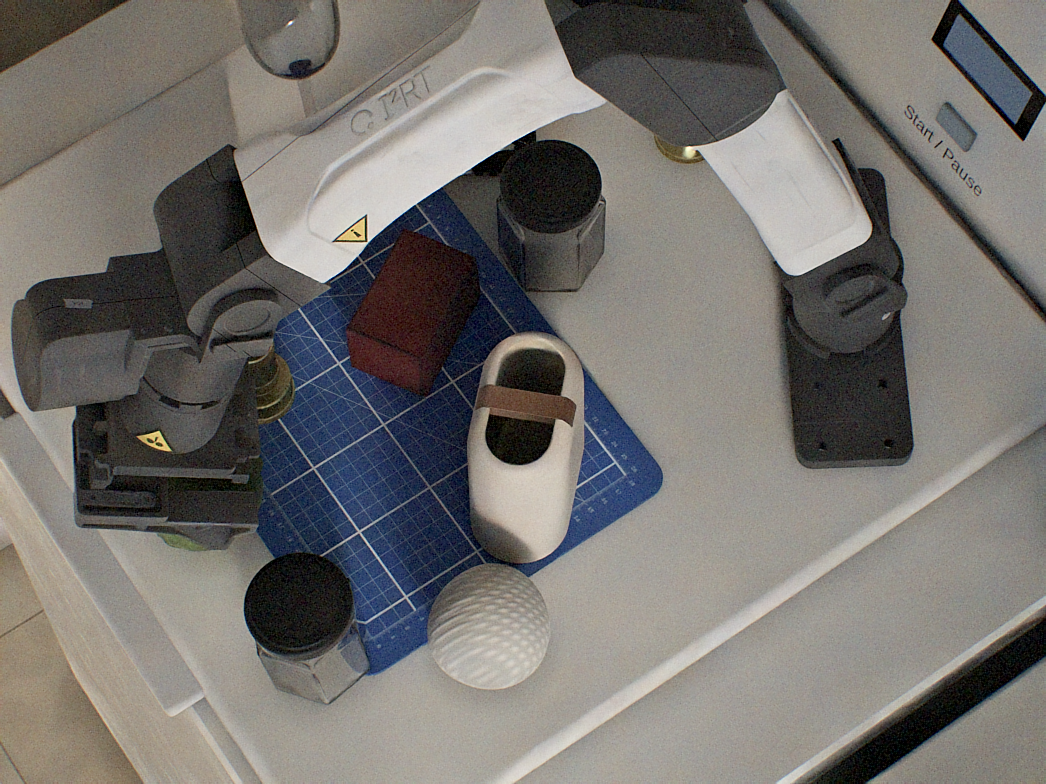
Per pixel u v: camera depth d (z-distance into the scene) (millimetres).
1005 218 1618
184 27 1735
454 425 1576
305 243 1260
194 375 1347
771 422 1577
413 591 1528
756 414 1579
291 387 1575
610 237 1635
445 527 1546
